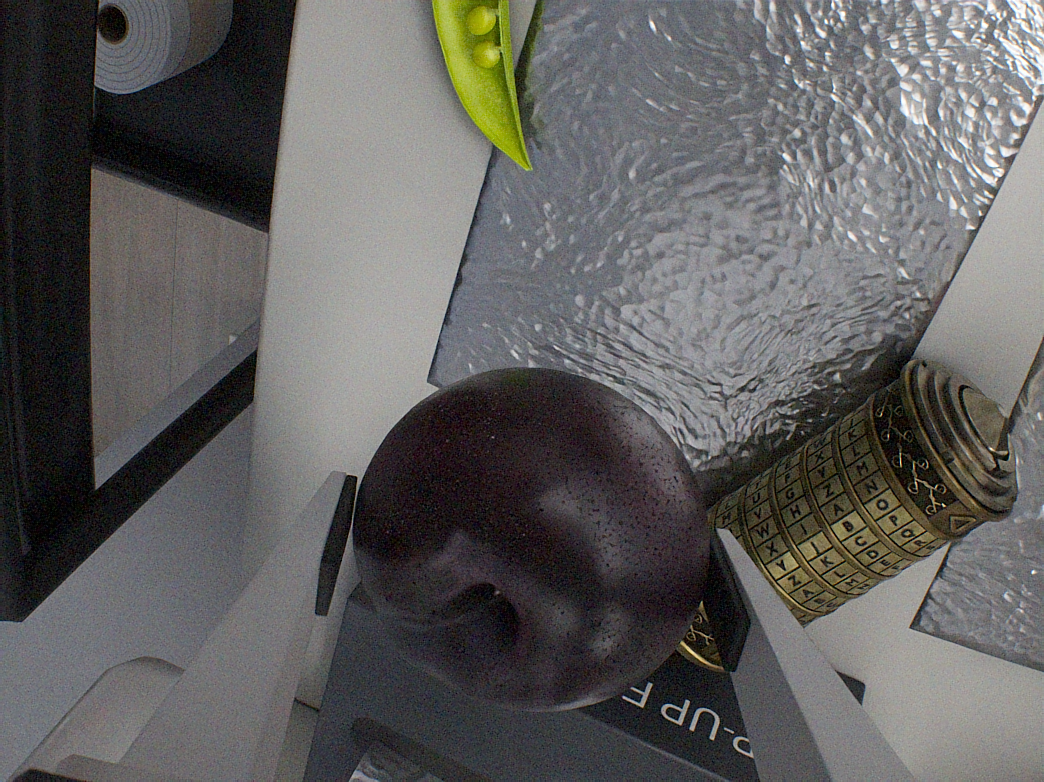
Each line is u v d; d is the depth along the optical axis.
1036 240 0.244
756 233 0.271
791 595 0.270
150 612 0.959
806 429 0.293
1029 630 0.295
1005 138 0.235
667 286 0.288
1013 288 0.252
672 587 0.169
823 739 0.131
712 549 0.187
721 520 0.284
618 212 0.282
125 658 0.911
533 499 0.163
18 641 0.895
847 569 0.260
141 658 0.199
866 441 0.253
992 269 0.252
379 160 0.301
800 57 0.245
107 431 1.649
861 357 0.276
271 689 0.123
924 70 0.235
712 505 0.316
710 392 0.298
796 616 0.275
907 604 0.308
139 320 1.505
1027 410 0.265
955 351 0.266
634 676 0.177
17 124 0.293
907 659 0.317
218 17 0.641
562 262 0.296
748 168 0.264
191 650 0.935
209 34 0.640
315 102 0.300
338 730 0.336
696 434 0.306
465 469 0.166
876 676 0.324
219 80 0.683
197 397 1.219
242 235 1.364
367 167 0.304
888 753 0.129
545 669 0.169
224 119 0.696
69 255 0.344
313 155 0.308
